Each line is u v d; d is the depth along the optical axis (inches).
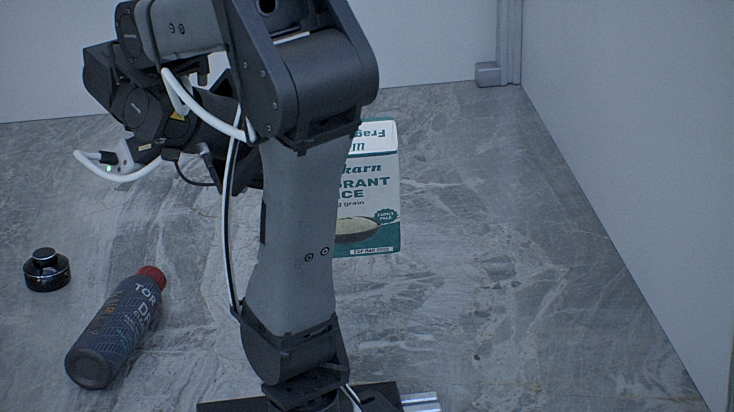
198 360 57.22
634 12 57.30
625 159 60.53
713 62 49.07
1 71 75.84
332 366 47.75
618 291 60.35
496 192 68.31
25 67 75.91
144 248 65.08
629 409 53.33
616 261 62.44
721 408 51.80
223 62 77.25
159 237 65.89
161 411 54.40
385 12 77.11
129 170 51.48
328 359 47.94
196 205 68.41
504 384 54.98
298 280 44.78
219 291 61.63
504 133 73.76
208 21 43.02
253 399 52.42
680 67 52.47
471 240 64.50
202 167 71.82
